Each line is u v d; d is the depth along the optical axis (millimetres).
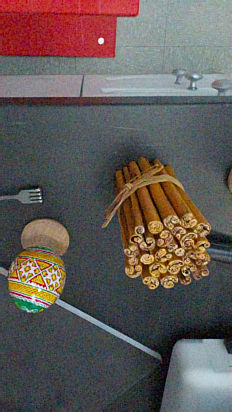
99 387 362
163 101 241
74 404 375
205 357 301
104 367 347
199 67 1074
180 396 300
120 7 240
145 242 168
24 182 260
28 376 352
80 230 281
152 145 247
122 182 234
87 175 258
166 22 1014
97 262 297
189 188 264
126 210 194
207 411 299
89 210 272
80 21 1000
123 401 390
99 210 272
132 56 1057
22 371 349
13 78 871
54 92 583
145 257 170
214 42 1041
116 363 344
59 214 274
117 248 290
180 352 310
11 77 878
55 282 218
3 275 290
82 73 1079
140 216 175
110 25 1005
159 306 321
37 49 1034
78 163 253
